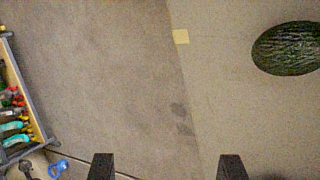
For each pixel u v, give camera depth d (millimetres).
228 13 378
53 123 2677
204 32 413
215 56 418
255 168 455
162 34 1402
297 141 390
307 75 346
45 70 2343
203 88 456
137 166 2046
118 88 1810
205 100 463
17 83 2503
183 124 1568
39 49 2261
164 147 1758
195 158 1619
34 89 2636
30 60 2443
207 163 521
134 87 1705
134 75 1661
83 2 1684
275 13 341
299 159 399
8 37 2534
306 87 353
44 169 3140
